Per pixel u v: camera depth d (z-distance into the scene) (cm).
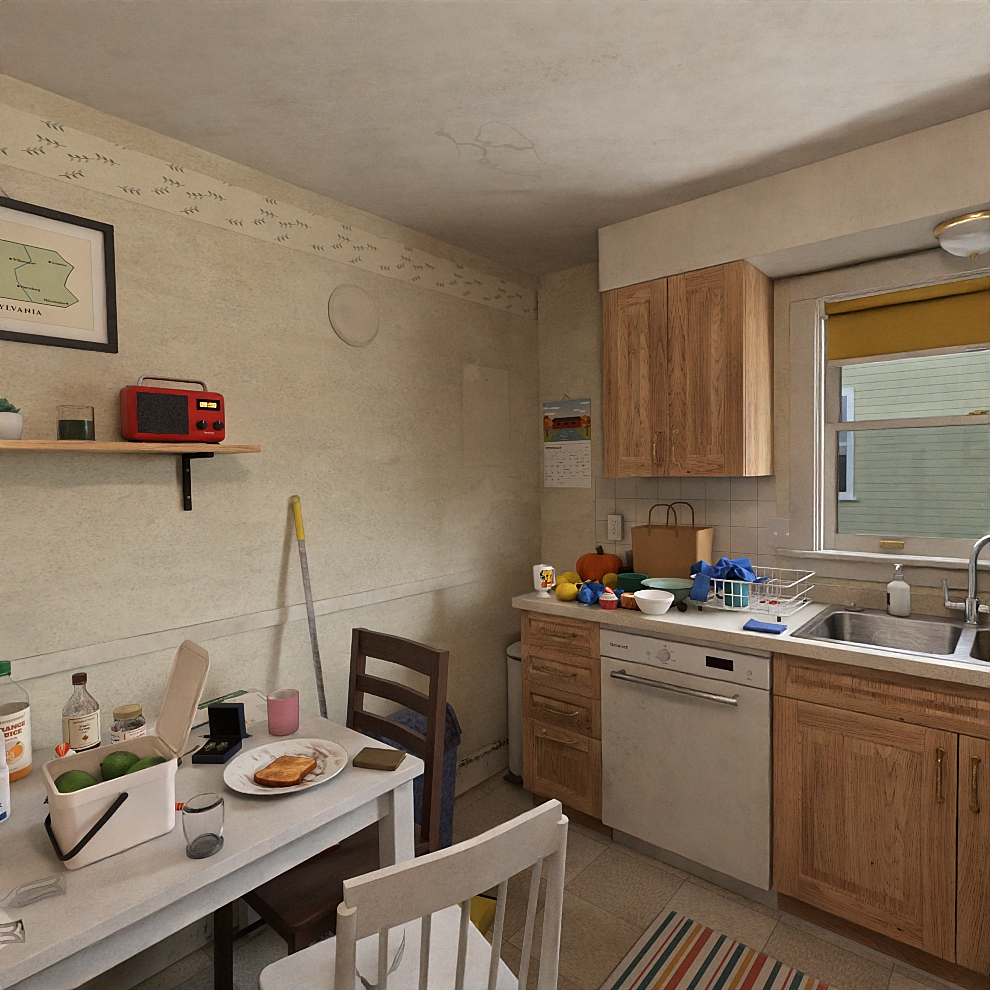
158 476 178.6
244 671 199.1
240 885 116.3
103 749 123.5
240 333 196.7
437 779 165.3
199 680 120.6
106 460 168.4
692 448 230.9
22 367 154.1
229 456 194.5
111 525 169.5
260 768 142.7
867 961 178.4
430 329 259.4
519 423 305.9
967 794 160.2
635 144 188.0
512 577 303.2
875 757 173.5
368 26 136.5
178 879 104.7
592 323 295.9
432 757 164.6
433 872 88.4
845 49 146.6
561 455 309.5
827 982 171.4
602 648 227.7
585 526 302.8
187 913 108.9
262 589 203.4
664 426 237.2
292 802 128.7
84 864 107.9
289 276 209.5
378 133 179.7
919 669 162.6
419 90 159.7
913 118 176.3
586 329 298.1
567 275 304.0
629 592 246.7
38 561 157.0
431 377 260.2
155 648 177.2
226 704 155.0
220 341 191.8
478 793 274.8
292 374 210.8
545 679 247.6
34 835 118.2
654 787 216.6
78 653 162.7
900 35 142.1
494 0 129.6
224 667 194.1
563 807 252.3
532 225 249.0
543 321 314.4
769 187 209.5
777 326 241.9
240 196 196.0
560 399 309.5
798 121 176.9
